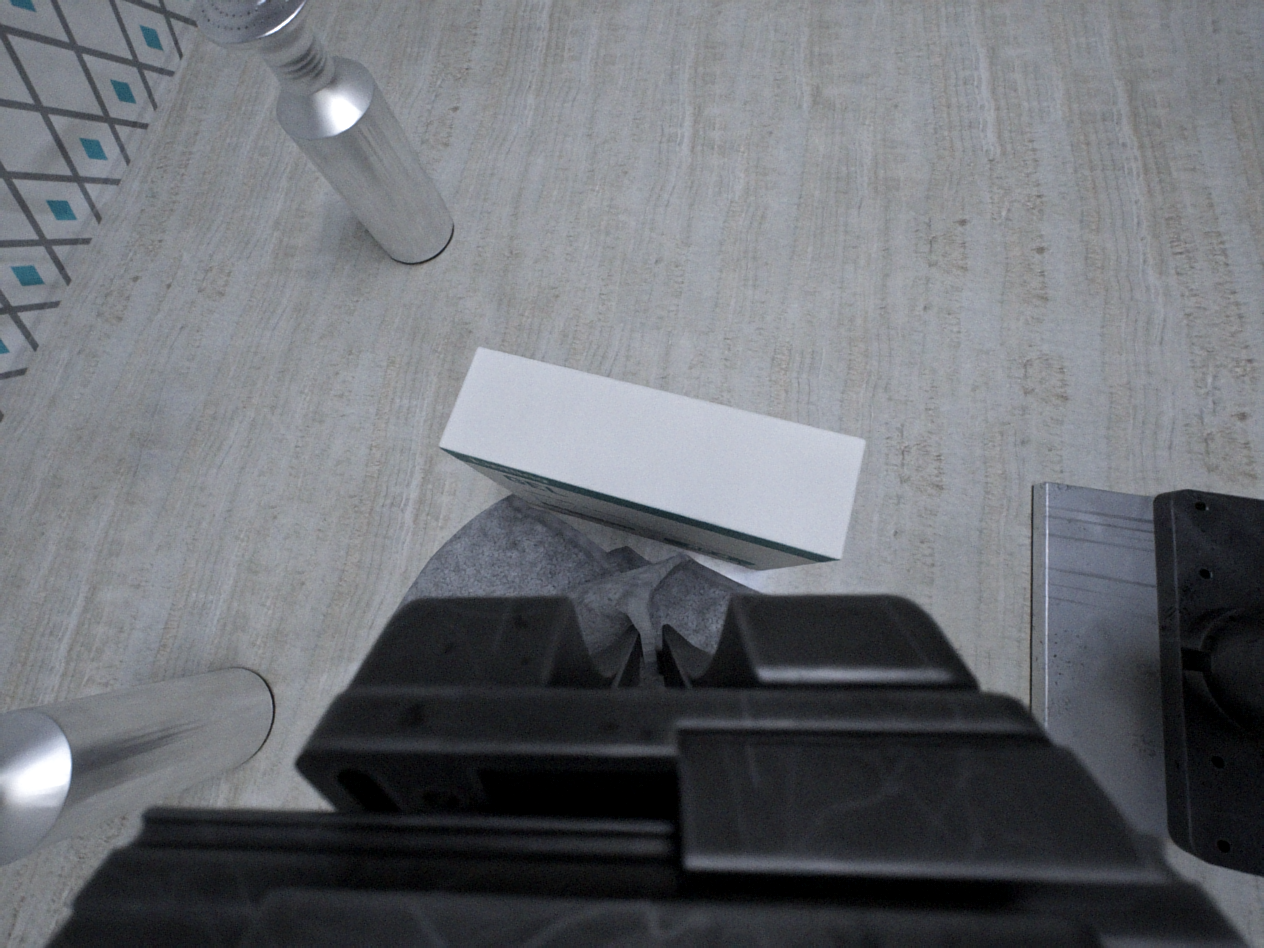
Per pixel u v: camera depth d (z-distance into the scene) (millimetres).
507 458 176
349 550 312
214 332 363
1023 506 276
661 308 330
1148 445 277
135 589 320
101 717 209
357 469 325
